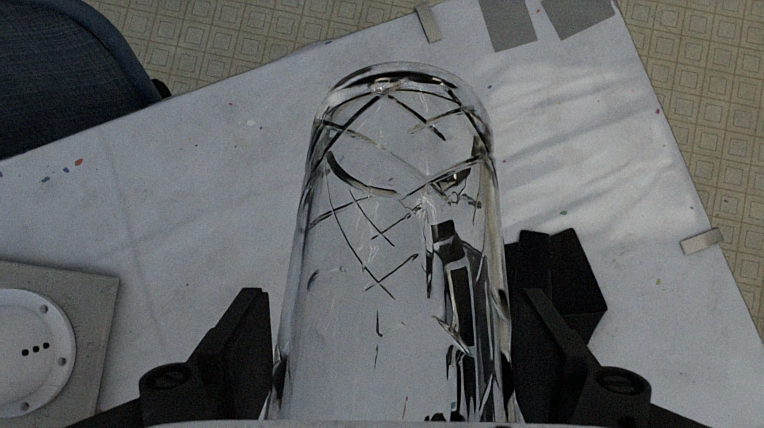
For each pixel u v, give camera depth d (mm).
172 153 548
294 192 543
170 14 1314
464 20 558
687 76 1292
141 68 620
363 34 557
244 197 543
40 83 616
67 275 525
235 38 1308
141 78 624
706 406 523
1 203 544
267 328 150
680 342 528
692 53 1297
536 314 133
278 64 555
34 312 511
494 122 548
